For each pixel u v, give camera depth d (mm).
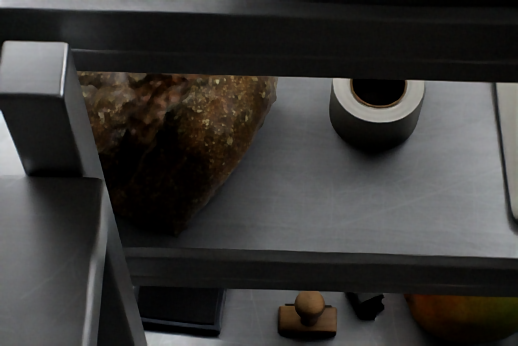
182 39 591
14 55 521
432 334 1256
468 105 946
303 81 956
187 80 863
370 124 891
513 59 598
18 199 568
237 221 902
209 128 855
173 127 842
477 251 891
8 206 566
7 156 926
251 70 616
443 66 606
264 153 927
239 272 869
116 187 854
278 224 901
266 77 904
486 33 578
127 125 844
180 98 855
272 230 898
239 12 572
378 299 1289
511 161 914
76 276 550
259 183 916
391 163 923
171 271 871
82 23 582
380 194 911
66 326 540
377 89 949
